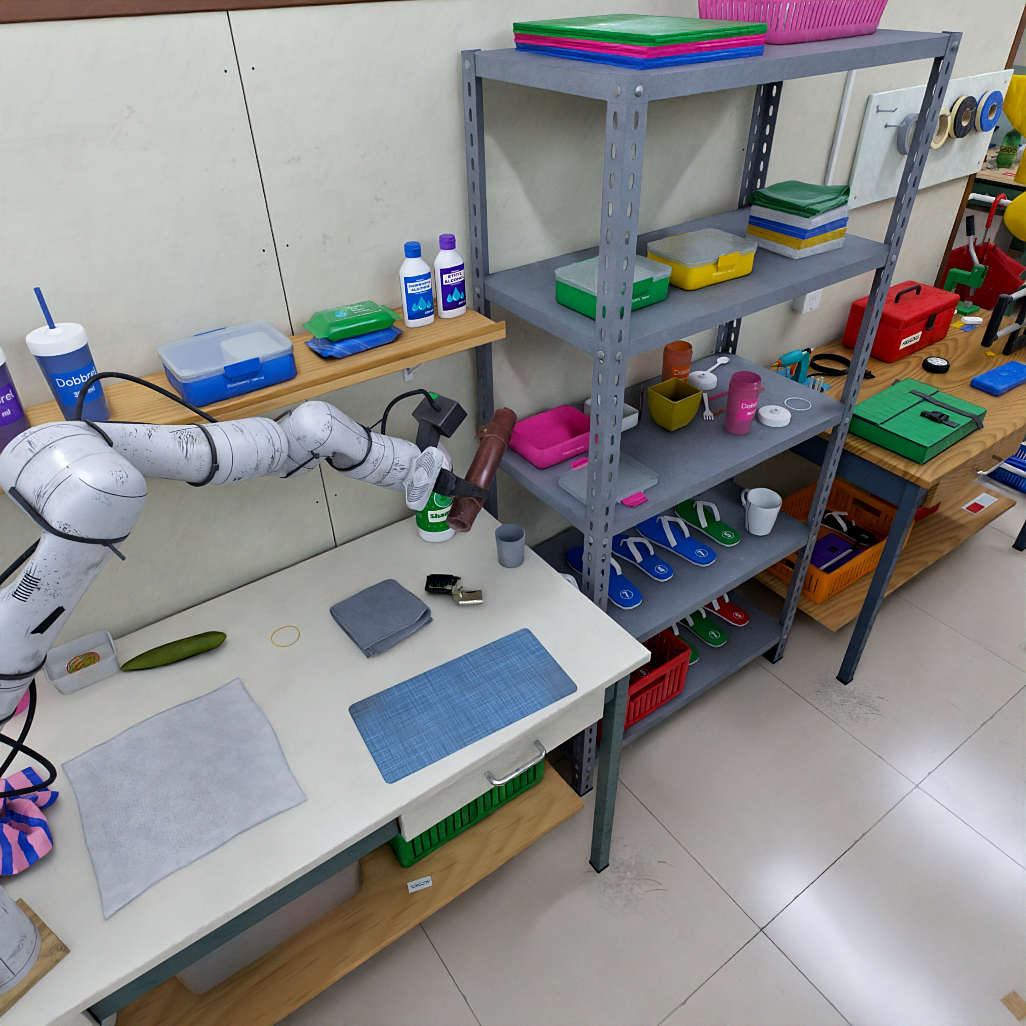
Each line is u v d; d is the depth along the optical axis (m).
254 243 1.196
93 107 0.992
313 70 1.125
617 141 1.013
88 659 1.312
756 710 2.127
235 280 1.207
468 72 1.222
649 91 0.992
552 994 1.561
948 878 1.740
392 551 1.556
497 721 1.210
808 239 1.479
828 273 1.438
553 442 1.653
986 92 2.163
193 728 1.206
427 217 1.350
